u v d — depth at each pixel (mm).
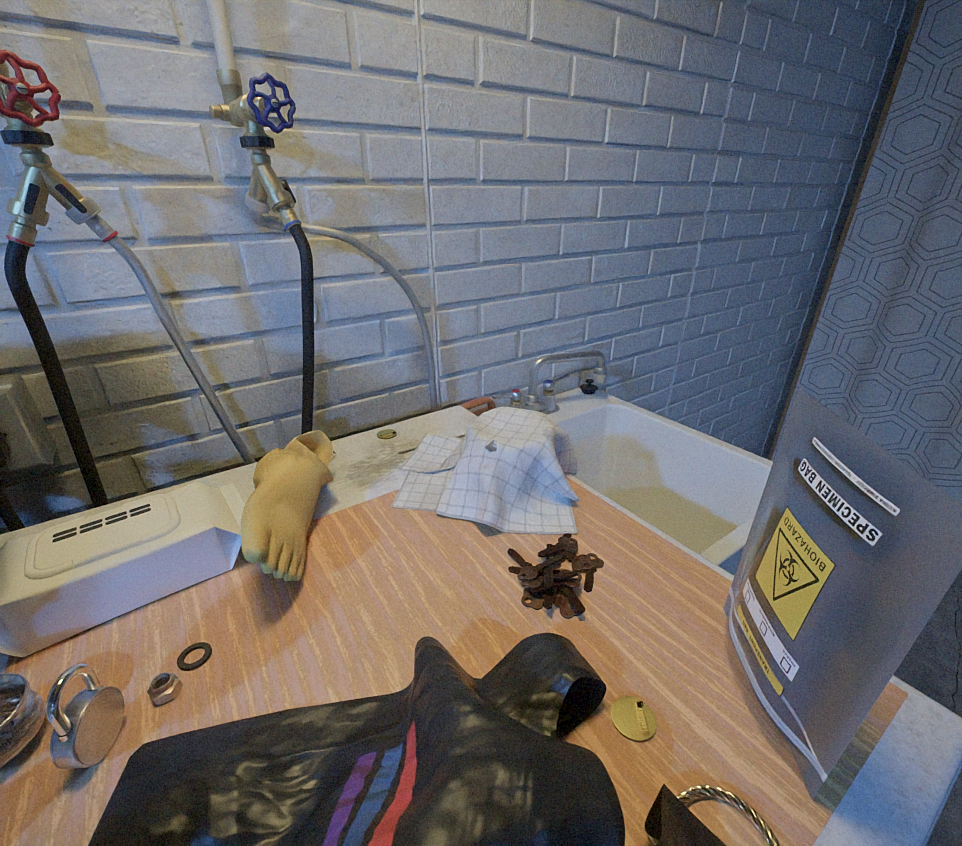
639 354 1406
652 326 1390
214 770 294
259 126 584
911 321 1655
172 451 760
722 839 271
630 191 1123
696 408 1734
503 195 930
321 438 604
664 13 985
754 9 1136
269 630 404
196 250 676
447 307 959
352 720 332
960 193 1474
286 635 399
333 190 750
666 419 1074
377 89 731
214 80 617
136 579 411
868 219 1694
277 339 787
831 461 276
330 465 652
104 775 304
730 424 1960
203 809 276
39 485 676
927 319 1626
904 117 1547
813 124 1464
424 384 999
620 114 1019
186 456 775
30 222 502
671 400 1608
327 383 869
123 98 575
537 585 427
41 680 364
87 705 299
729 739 320
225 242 697
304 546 471
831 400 1980
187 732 323
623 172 1088
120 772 305
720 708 340
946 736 322
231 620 414
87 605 394
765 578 324
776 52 1235
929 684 1382
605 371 1121
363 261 820
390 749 298
